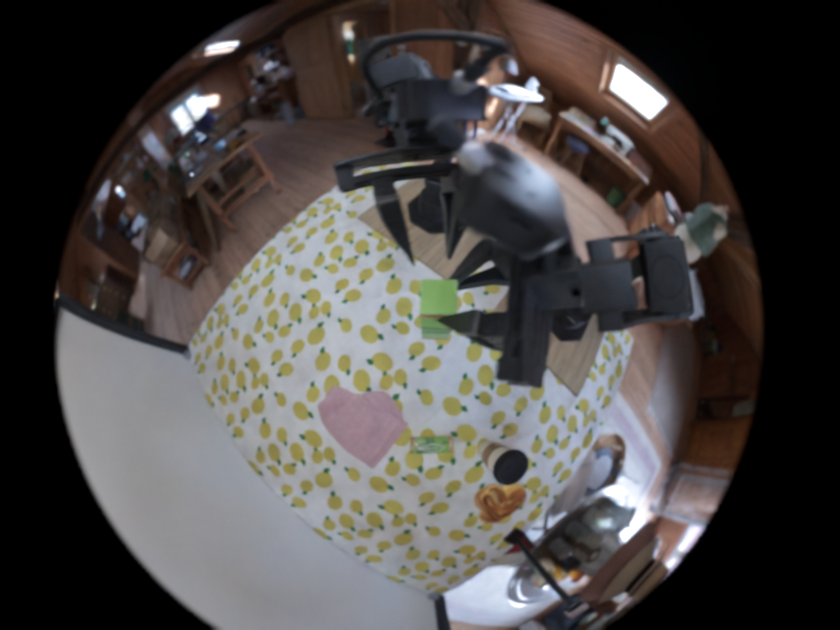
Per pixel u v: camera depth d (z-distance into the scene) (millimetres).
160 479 163
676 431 1016
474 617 657
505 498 441
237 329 604
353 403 505
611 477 743
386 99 118
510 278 158
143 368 305
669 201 777
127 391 201
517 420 536
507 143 1999
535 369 130
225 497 308
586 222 1658
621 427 1138
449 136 57
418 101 66
